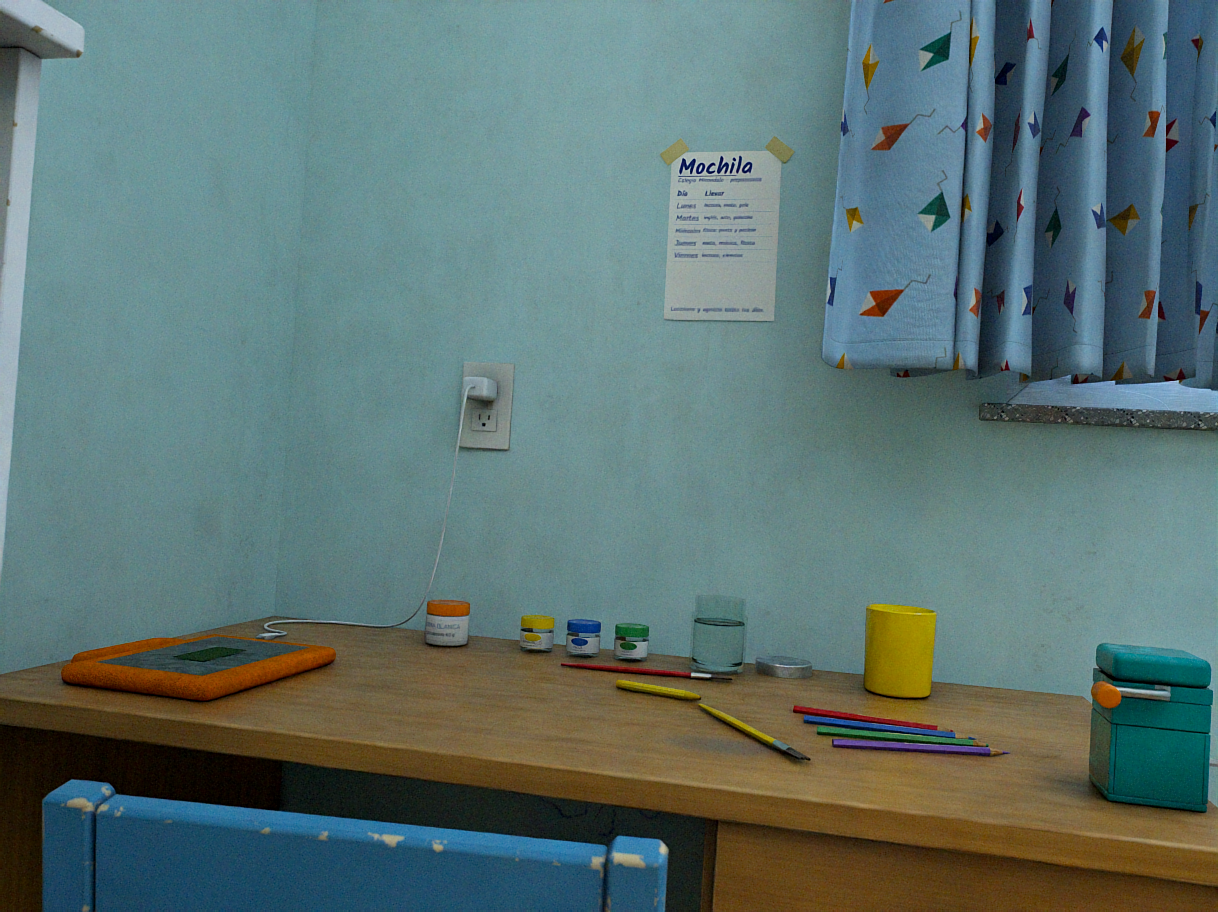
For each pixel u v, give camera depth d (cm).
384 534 138.7
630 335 132.4
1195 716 73.4
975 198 108.1
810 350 127.3
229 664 95.3
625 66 134.0
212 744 81.3
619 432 132.2
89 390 104.8
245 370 131.8
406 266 139.6
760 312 128.6
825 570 125.8
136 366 111.5
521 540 134.4
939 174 109.4
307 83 142.7
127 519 111.4
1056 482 120.4
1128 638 118.0
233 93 126.0
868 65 116.6
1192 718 73.5
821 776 76.5
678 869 128.2
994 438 122.1
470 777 76.5
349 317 141.1
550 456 134.0
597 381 133.1
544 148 136.0
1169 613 117.2
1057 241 111.8
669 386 131.0
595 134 134.5
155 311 114.1
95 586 107.2
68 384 101.9
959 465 122.9
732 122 130.6
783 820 71.4
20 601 97.4
